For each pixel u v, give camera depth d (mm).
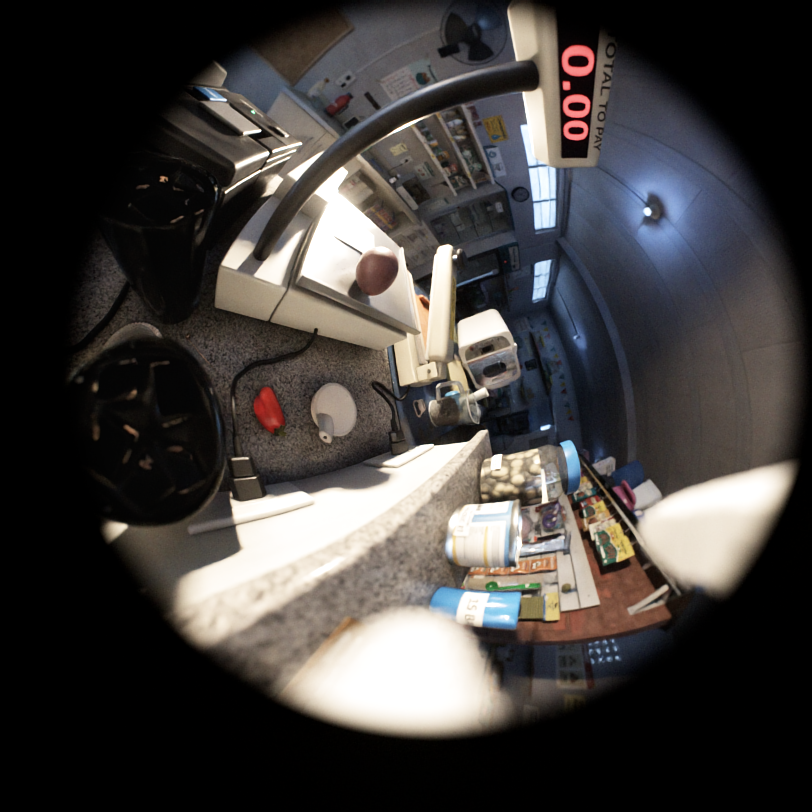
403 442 278
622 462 1521
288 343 196
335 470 205
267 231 73
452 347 432
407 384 412
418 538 69
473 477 174
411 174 941
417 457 256
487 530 85
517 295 4019
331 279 173
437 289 426
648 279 693
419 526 75
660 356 782
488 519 94
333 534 59
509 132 534
